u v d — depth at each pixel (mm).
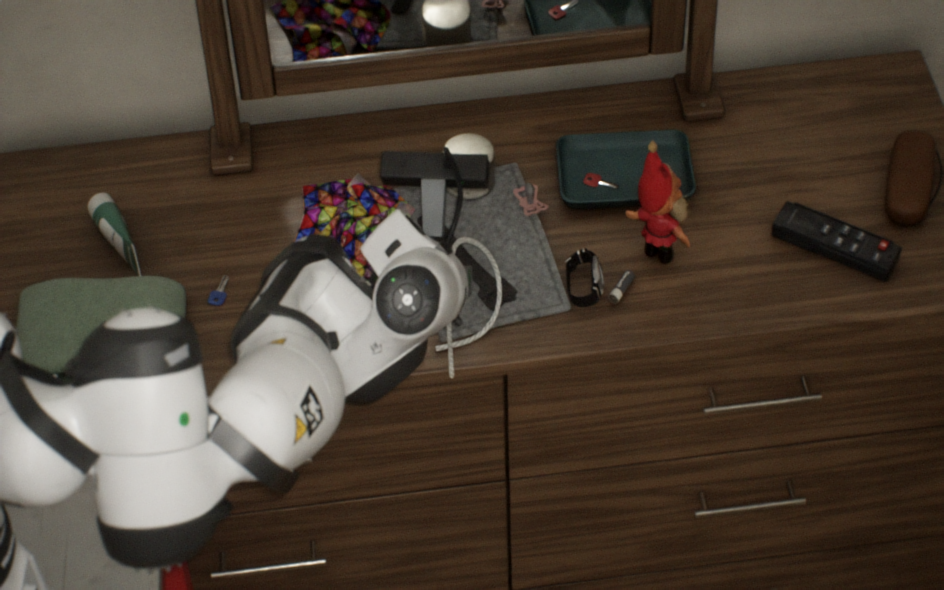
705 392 2457
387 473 2489
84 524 2163
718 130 2629
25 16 2524
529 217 2520
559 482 2547
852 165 2573
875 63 2713
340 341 1972
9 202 2579
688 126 2637
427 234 2101
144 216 2552
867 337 2423
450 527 2585
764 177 2563
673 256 2469
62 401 1635
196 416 1641
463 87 2703
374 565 2622
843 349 2433
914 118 2632
